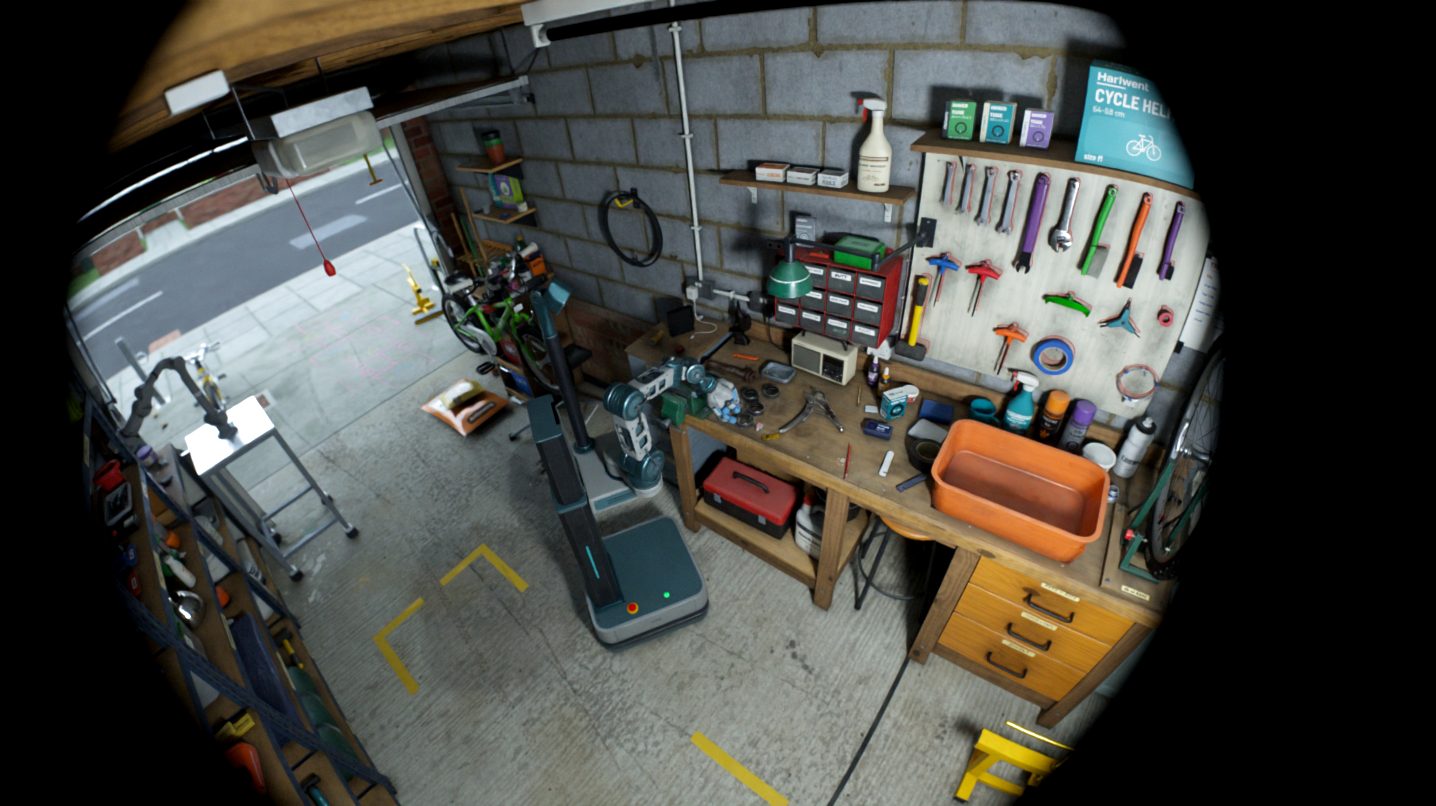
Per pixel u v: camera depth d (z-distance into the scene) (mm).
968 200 1450
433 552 2740
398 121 1795
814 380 2071
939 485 1425
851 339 1873
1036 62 1169
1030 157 1139
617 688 2034
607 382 3610
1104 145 1021
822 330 1948
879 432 1754
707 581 2376
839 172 1666
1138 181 991
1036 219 1312
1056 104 1189
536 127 2653
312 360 4779
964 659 1735
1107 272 1275
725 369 2188
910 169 1555
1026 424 1613
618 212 2584
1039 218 1306
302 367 4698
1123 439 1468
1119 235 1208
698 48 1811
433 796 1748
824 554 1948
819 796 1598
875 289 1762
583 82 2268
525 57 2422
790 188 1739
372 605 2505
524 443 3359
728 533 2390
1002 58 1220
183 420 4271
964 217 1484
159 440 4062
